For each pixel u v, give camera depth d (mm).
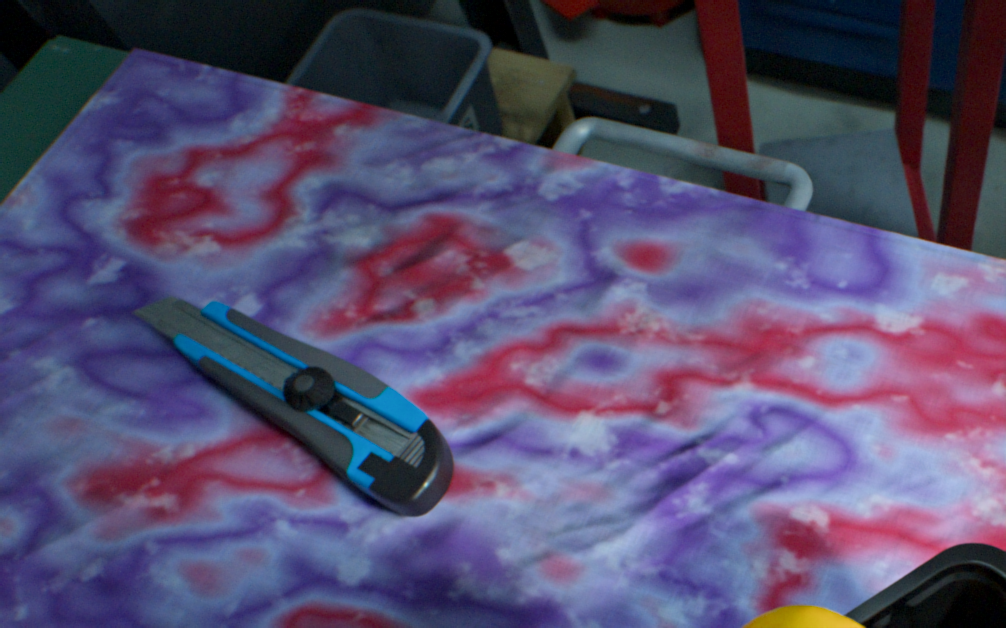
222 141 544
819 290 487
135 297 503
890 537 432
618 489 447
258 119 550
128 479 459
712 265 496
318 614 428
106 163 541
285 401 447
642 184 519
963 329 474
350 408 450
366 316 492
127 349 490
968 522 433
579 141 549
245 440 465
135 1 1344
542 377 473
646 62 1819
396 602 429
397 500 429
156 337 492
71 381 483
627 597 425
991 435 450
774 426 457
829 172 1365
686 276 494
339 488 453
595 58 1829
